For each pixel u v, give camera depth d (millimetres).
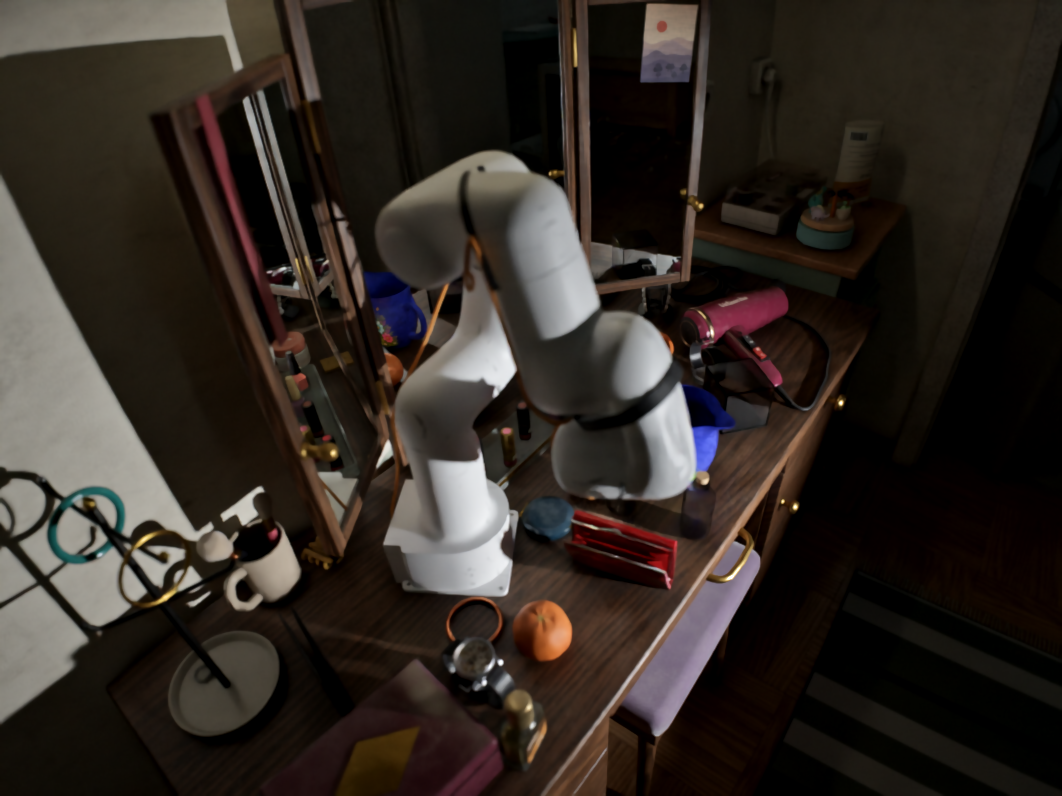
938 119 1364
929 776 1189
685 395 864
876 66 1388
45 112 461
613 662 677
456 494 684
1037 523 1679
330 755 543
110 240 542
